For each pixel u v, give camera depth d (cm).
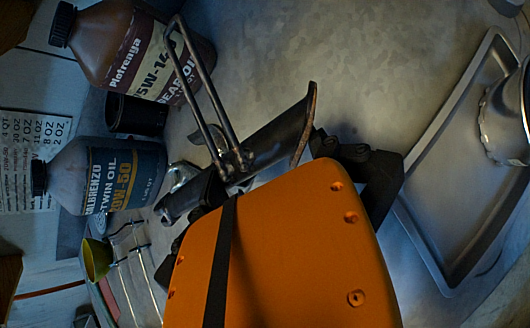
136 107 31.4
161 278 12.9
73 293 85.1
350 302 5.4
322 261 6.8
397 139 21.5
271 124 16.3
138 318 44.2
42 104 27.8
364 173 12.4
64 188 22.3
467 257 16.2
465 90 16.9
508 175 14.2
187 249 11.1
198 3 35.2
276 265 7.4
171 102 32.8
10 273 33.7
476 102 16.4
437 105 19.2
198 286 8.4
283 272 7.0
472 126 16.8
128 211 44.1
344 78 24.2
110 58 20.1
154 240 39.4
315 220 8.3
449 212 18.1
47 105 28.9
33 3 16.7
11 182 28.3
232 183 19.3
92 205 26.9
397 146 21.5
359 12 23.2
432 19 18.9
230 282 7.7
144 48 22.2
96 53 18.9
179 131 36.1
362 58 23.2
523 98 7.9
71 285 65.1
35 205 37.9
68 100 32.4
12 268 35.2
